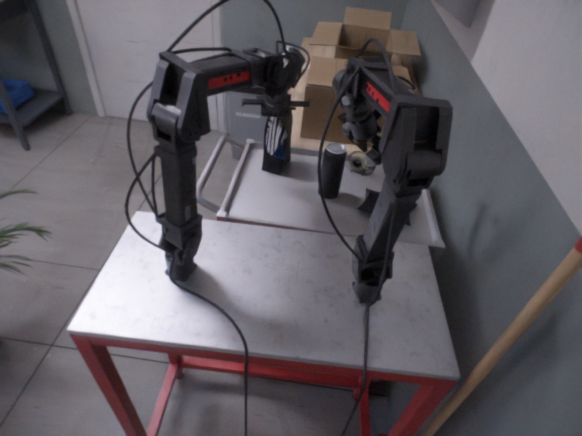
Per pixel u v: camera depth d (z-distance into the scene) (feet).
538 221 2.415
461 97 4.032
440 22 5.189
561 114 2.337
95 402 4.949
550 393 2.096
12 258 6.554
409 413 2.986
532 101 2.677
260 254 3.118
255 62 2.442
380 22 6.208
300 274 2.996
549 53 2.552
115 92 9.805
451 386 2.555
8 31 9.074
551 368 2.115
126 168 8.678
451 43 4.603
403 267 3.136
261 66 2.524
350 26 6.210
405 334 2.672
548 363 2.145
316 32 5.816
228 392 5.175
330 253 3.188
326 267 3.071
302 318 2.702
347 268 3.080
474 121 3.613
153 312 2.644
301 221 3.611
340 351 2.537
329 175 3.669
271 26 8.329
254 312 2.708
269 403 5.111
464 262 3.409
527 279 2.447
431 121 2.030
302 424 4.949
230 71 2.299
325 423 4.980
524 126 2.736
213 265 2.995
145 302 2.698
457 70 4.267
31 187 7.945
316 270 3.039
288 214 3.670
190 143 2.292
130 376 5.231
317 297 2.846
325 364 2.506
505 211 2.830
